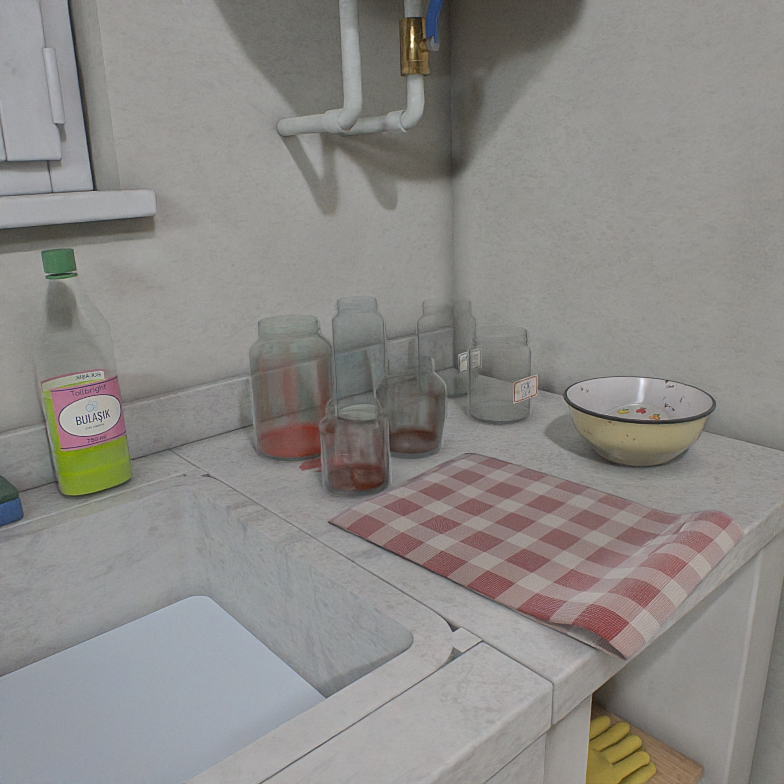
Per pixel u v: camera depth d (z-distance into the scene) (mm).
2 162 803
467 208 1157
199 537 822
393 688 480
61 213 750
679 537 616
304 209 994
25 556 708
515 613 555
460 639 528
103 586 770
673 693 926
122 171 821
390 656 571
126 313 859
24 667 729
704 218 870
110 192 782
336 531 691
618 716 1007
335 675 649
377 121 937
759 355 857
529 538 653
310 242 1012
